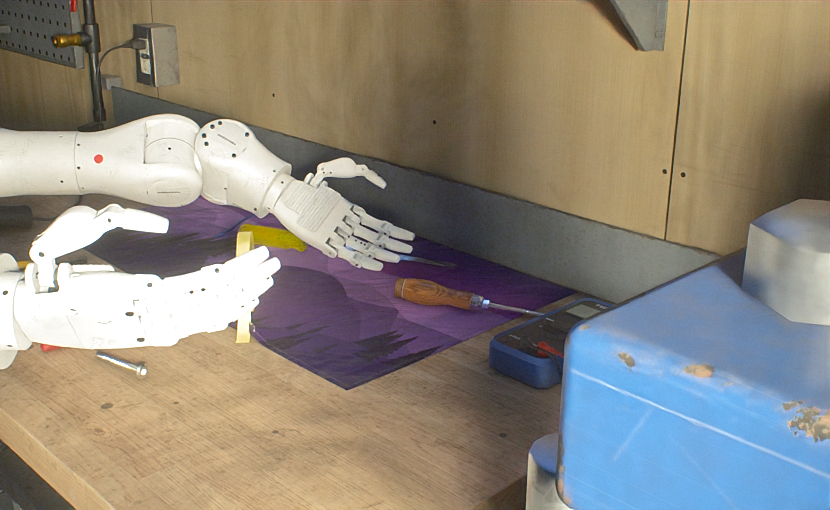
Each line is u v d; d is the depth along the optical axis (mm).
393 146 1557
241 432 957
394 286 1316
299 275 1352
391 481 879
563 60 1277
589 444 227
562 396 231
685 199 1192
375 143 1587
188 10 1898
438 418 985
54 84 2412
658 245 1198
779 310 230
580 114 1277
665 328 222
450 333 1175
